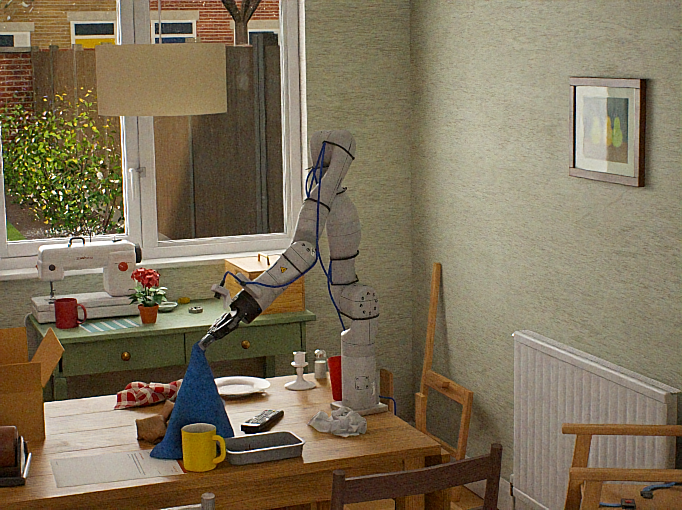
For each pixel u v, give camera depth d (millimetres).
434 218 5213
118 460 3084
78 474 2985
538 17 4324
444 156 5084
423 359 5414
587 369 4029
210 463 2996
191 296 5128
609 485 3400
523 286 4557
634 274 3900
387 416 3424
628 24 3833
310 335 5337
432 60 5124
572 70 4148
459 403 5116
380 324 5447
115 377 5061
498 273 4727
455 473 2687
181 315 4819
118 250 4781
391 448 3150
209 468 2996
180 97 3058
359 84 5259
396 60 5303
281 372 5314
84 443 3225
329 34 5181
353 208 3363
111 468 3026
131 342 4578
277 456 3065
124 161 5050
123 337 4542
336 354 5392
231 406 3543
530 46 4389
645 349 3873
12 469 2961
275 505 3089
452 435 5198
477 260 4879
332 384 3574
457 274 5050
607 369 3926
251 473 3001
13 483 2904
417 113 5294
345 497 2595
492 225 4745
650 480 3020
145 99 3047
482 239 4828
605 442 3966
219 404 3129
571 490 3430
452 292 5104
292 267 3173
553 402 4249
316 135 3320
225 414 3149
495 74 4639
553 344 4268
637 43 3797
